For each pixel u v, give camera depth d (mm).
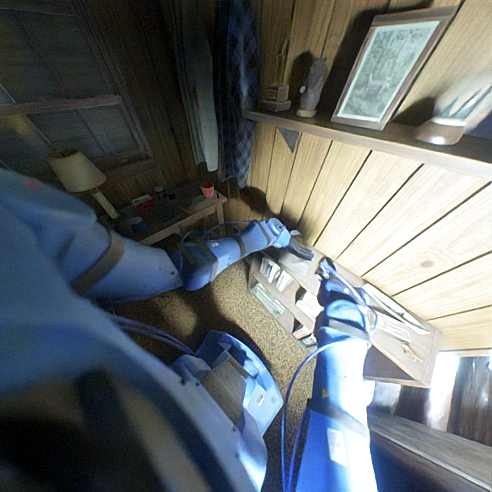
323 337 308
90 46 767
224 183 1245
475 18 284
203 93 778
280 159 744
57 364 65
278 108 511
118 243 193
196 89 743
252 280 1313
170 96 1037
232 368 640
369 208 571
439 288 537
